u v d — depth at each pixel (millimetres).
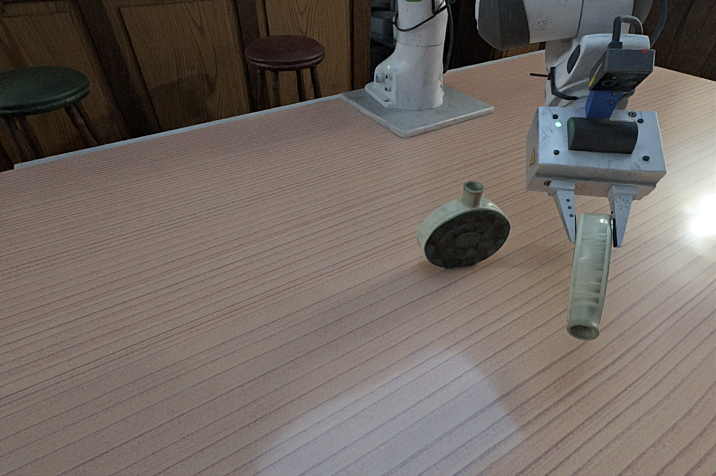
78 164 770
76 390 408
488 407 395
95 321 476
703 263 559
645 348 449
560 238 601
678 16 2246
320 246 584
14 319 478
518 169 761
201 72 1860
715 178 738
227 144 839
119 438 371
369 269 547
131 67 1718
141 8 1610
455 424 382
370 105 968
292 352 444
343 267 550
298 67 1550
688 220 637
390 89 960
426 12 822
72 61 1594
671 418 387
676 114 972
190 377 420
